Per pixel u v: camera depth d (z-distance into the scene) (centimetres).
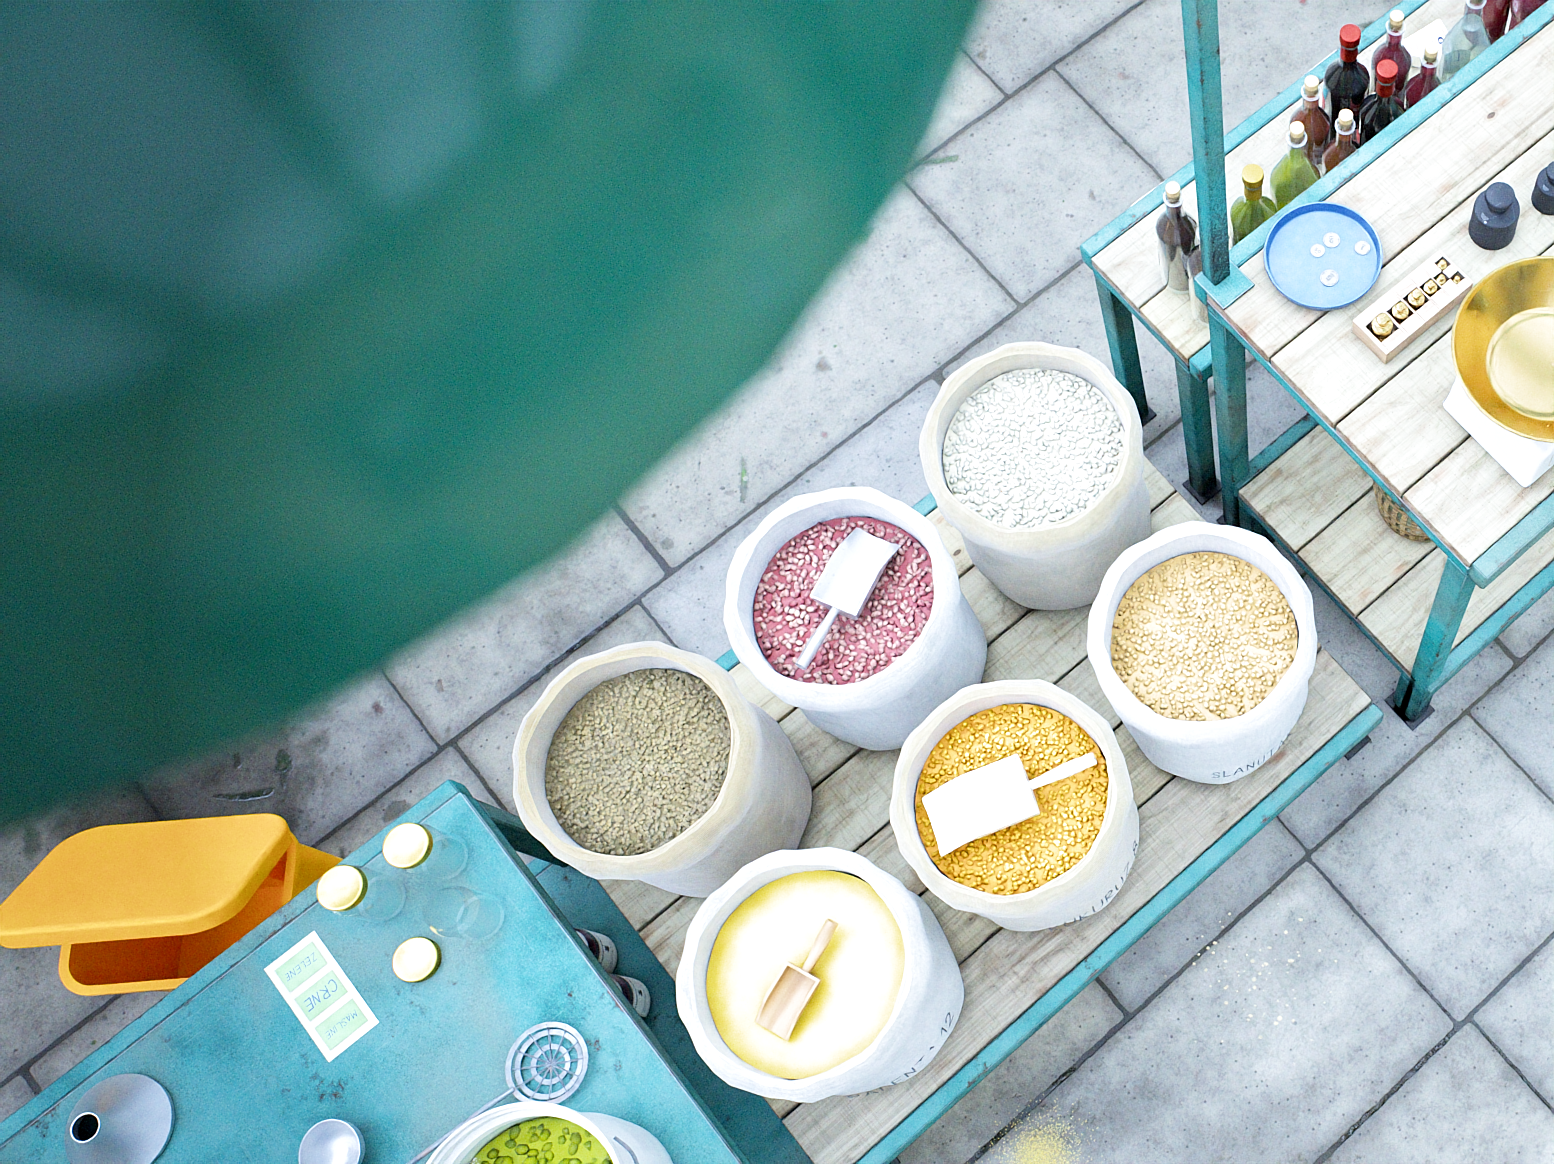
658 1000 271.7
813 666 239.2
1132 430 245.7
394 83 17.7
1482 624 286.2
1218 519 317.9
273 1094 227.8
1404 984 291.6
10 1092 279.3
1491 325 213.6
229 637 19.6
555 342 20.1
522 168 19.0
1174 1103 284.1
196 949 280.1
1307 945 293.3
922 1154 280.3
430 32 17.7
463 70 18.1
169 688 19.7
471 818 240.7
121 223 16.7
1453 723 306.9
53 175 16.1
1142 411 320.9
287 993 232.0
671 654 232.4
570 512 21.3
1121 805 228.1
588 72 19.2
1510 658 311.3
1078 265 335.2
